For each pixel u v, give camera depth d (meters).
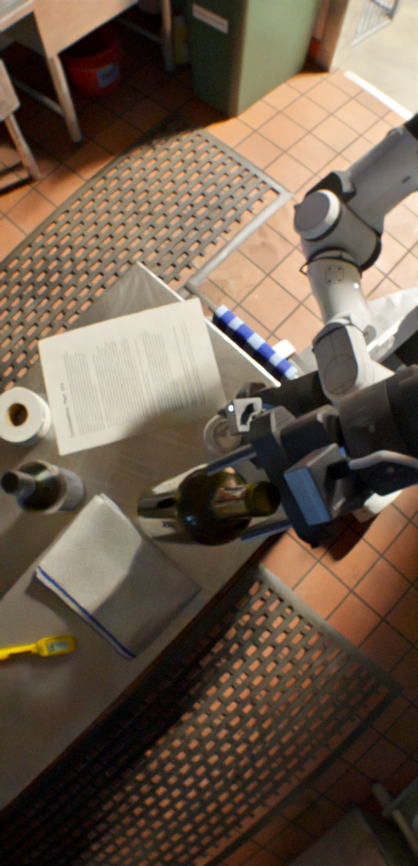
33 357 1.907
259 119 2.061
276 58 1.846
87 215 1.972
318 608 1.840
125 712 1.761
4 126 2.026
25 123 2.029
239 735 1.775
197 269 1.967
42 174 1.999
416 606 1.851
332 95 2.095
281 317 1.956
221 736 1.773
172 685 1.780
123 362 0.997
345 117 2.081
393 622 1.842
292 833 1.729
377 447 0.423
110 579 0.932
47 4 1.206
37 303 1.920
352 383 0.658
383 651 1.828
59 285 1.943
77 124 1.869
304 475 0.388
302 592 1.845
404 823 1.390
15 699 0.917
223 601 1.829
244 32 1.533
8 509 0.960
